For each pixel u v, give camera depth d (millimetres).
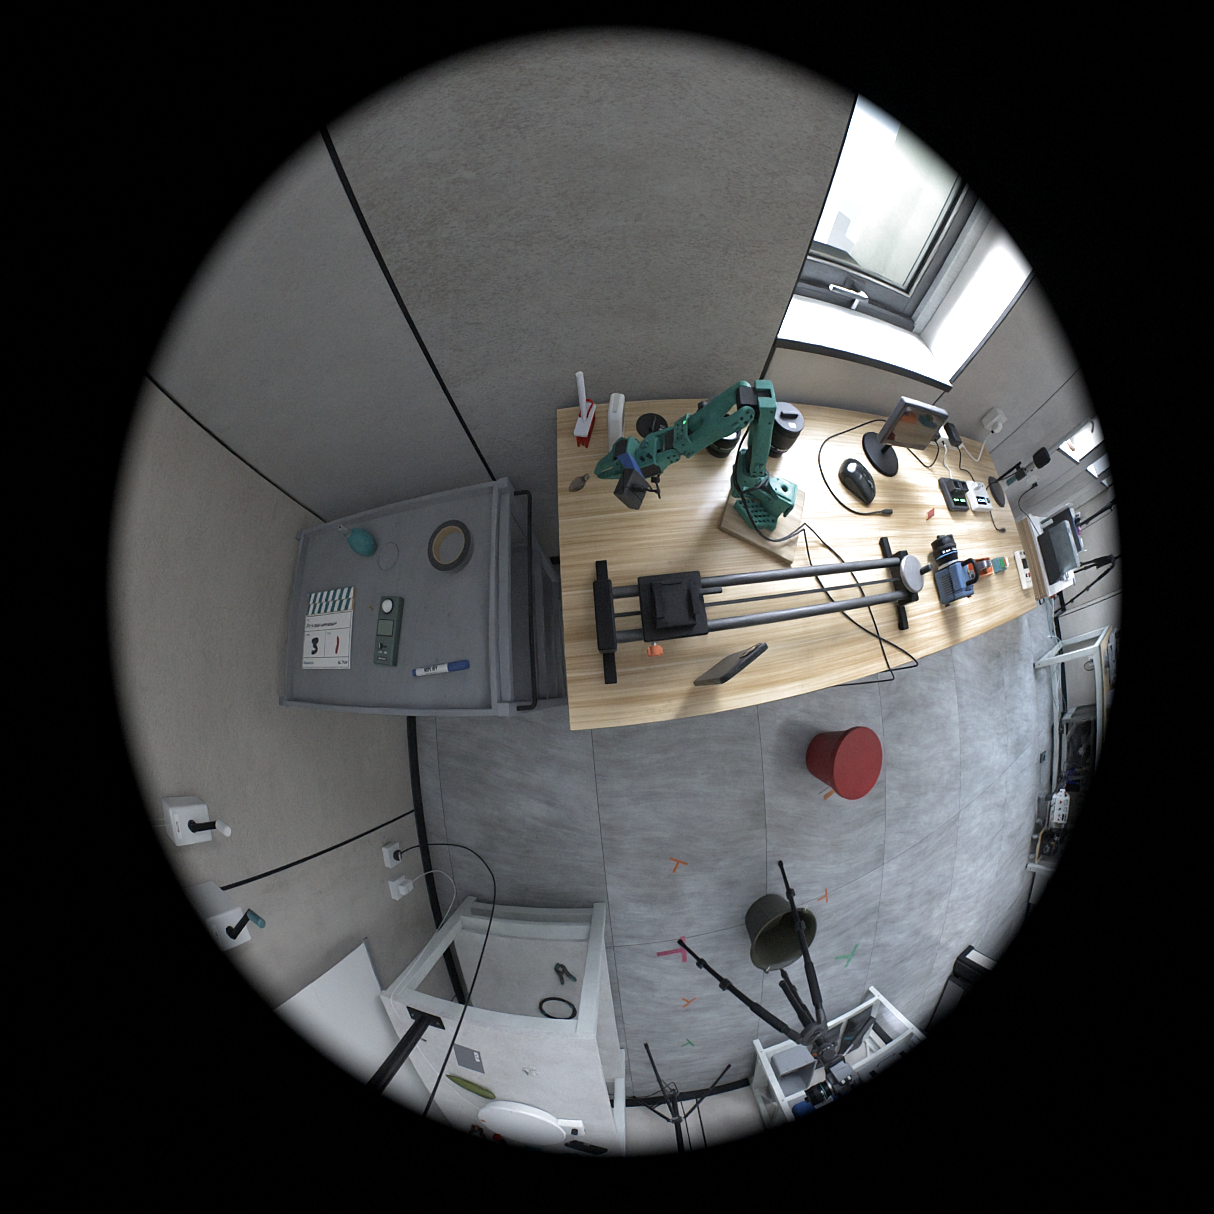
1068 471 652
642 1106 642
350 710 576
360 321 377
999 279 224
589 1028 477
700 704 524
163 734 221
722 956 1047
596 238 356
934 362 546
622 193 290
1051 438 519
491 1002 819
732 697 525
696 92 143
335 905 579
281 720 624
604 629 498
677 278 426
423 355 492
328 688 612
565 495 623
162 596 270
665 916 1128
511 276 395
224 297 175
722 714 1362
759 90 121
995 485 624
